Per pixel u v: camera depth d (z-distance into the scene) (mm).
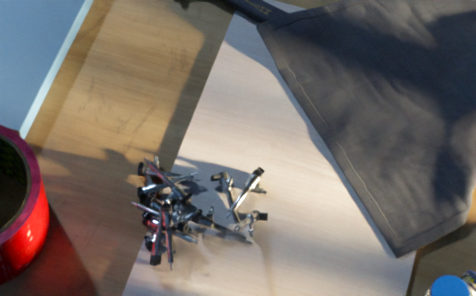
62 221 787
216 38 888
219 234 784
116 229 786
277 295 759
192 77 865
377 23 900
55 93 850
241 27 891
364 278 769
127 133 832
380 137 836
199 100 849
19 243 728
